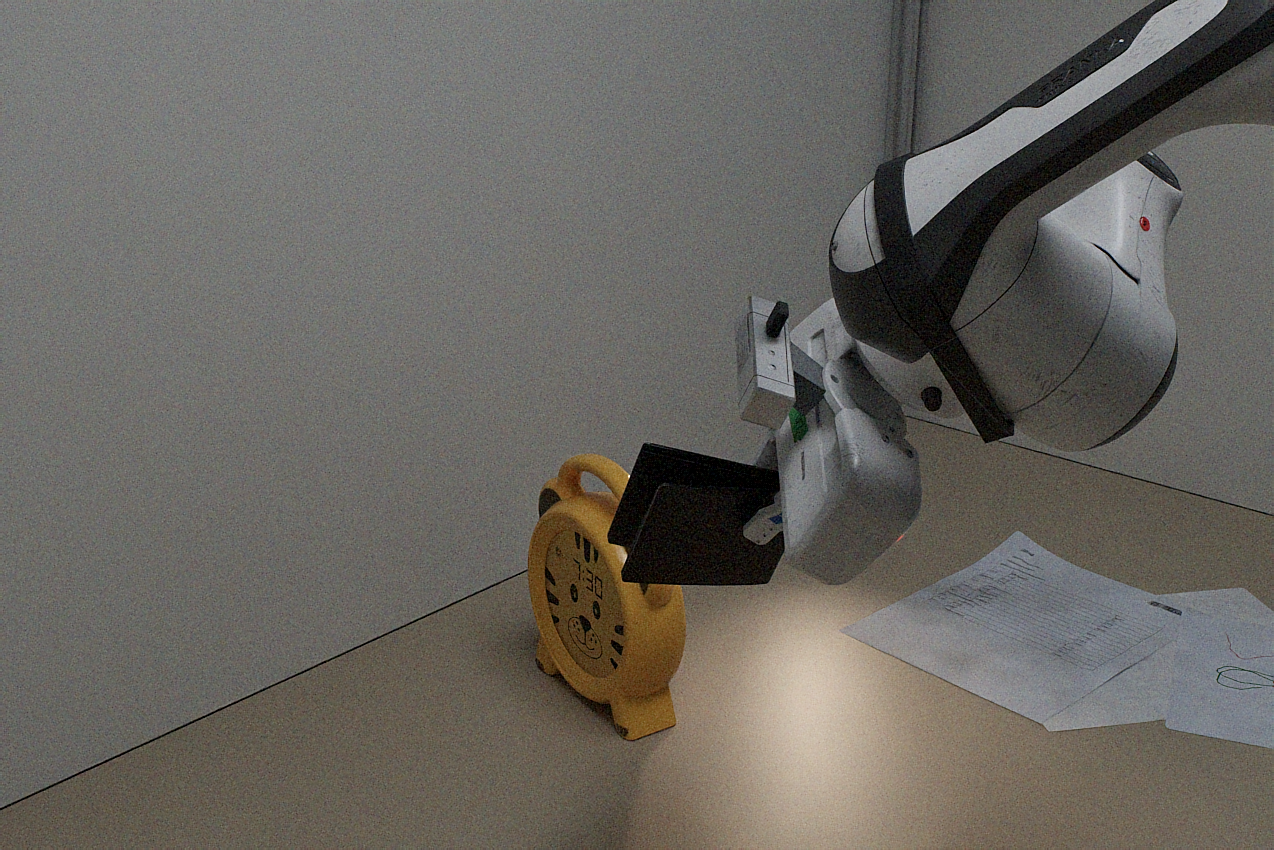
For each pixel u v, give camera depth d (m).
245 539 1.252
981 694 1.299
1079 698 1.292
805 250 1.749
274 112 1.175
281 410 1.248
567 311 1.475
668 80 1.504
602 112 1.445
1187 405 1.682
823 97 1.704
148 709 1.220
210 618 1.244
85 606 1.154
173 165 1.121
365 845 1.101
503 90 1.345
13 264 1.048
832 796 1.160
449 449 1.401
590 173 1.453
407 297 1.320
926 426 1.901
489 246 1.377
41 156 1.044
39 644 1.133
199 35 1.112
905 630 1.405
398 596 1.397
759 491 0.941
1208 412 1.668
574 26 1.391
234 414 1.214
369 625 1.379
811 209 1.738
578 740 1.231
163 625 1.212
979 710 1.276
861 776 1.185
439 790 1.166
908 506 0.847
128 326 1.125
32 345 1.072
